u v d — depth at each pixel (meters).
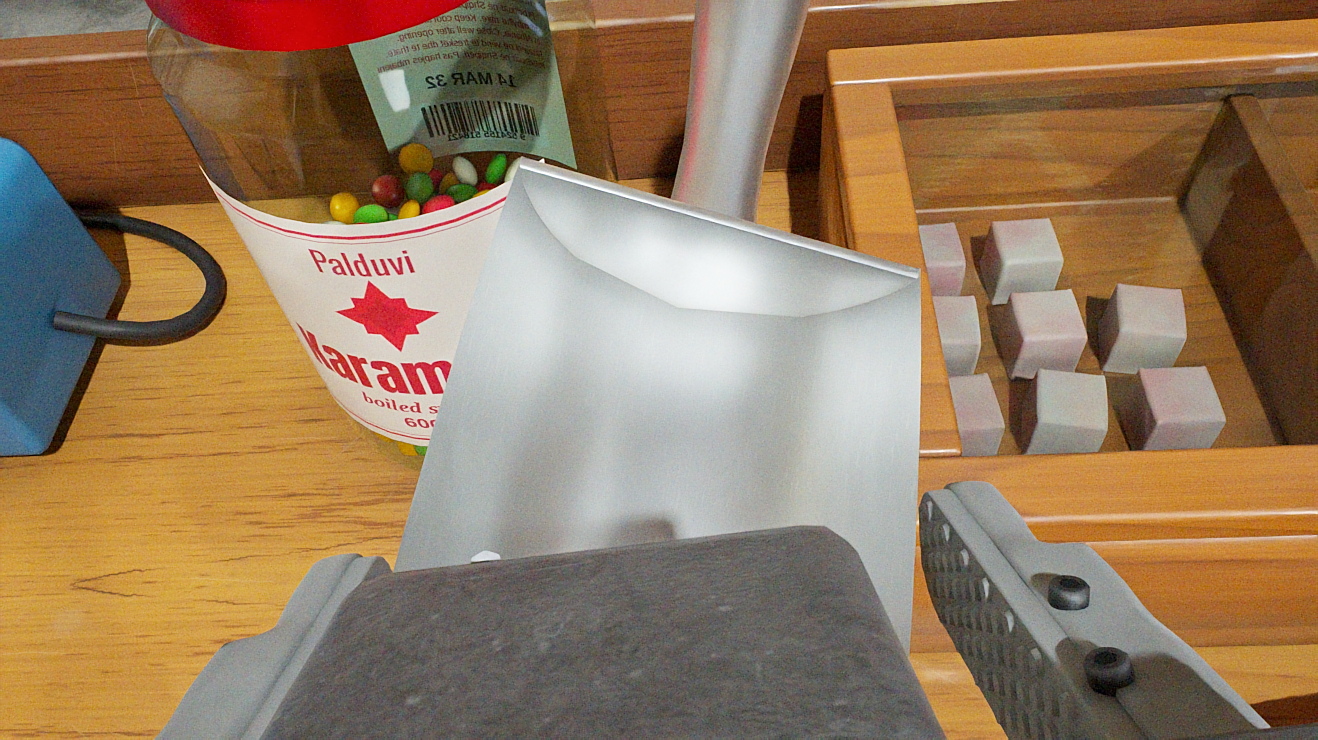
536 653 0.050
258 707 0.115
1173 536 0.220
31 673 0.293
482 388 0.162
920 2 0.333
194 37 0.205
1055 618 0.113
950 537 0.140
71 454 0.339
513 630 0.053
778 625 0.050
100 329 0.339
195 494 0.325
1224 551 0.225
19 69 0.358
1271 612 0.250
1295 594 0.242
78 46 0.357
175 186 0.401
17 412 0.317
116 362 0.362
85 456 0.338
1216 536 0.219
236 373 0.354
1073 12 0.335
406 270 0.240
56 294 0.337
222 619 0.298
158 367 0.359
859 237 0.269
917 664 0.273
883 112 0.298
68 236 0.345
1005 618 0.117
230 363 0.357
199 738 0.109
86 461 0.337
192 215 0.405
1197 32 0.308
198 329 0.368
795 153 0.384
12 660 0.296
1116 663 0.098
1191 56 0.301
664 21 0.339
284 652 0.125
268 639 0.129
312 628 0.132
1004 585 0.121
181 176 0.396
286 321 0.367
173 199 0.406
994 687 0.125
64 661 0.294
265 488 0.324
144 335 0.346
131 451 0.337
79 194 0.405
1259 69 0.301
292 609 0.138
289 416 0.341
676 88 0.361
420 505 0.144
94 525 0.321
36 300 0.327
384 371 0.272
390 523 0.313
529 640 0.052
